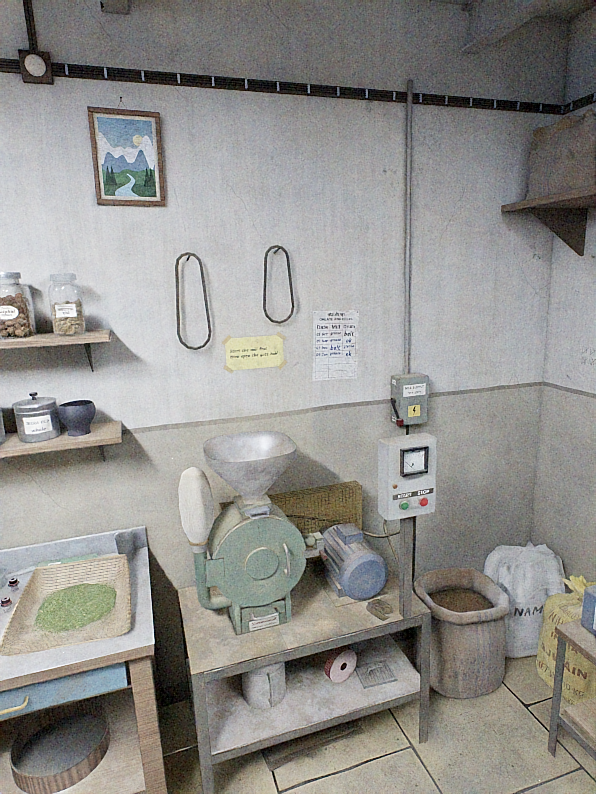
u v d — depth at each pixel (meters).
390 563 2.512
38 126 1.685
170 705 2.288
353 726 2.096
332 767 1.972
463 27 2.065
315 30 1.892
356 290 2.157
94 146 1.716
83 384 1.895
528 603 2.436
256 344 2.067
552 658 2.253
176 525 2.123
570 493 2.481
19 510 1.916
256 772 1.961
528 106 2.212
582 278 2.286
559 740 2.050
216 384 2.053
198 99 1.818
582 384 2.346
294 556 1.823
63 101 1.692
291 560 1.823
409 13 1.986
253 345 2.064
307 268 2.071
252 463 1.629
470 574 2.476
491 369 2.460
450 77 2.092
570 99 2.248
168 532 2.119
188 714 2.238
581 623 1.856
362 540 2.045
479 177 2.227
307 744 2.006
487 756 1.992
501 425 2.551
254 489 1.738
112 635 1.556
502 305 2.403
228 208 1.927
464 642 2.175
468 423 2.484
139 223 1.841
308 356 2.151
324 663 2.147
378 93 2.002
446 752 2.015
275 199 1.974
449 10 2.033
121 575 1.850
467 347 2.391
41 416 1.709
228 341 2.028
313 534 1.869
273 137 1.924
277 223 1.996
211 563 1.725
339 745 2.063
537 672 2.399
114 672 1.532
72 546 1.986
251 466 1.631
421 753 2.014
